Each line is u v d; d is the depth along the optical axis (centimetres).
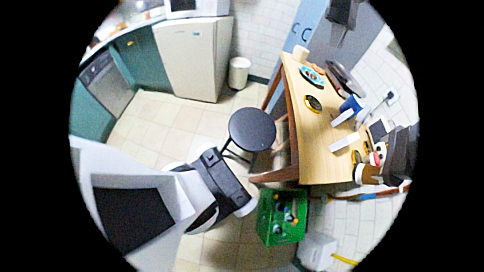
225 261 45.5
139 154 73.9
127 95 88.0
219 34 60.5
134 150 73.8
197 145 92.0
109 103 60.6
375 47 23.6
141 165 10.2
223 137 100.4
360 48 32.9
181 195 15.8
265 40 95.5
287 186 86.7
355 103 26.5
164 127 93.3
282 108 103.9
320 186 65.9
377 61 25.6
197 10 44.8
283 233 48.6
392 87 19.0
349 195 38.3
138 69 76.7
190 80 88.4
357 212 27.7
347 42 35.0
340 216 37.2
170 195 15.3
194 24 45.2
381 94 27.3
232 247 53.8
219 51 74.4
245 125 58.5
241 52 113.1
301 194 65.2
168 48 58.8
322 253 25.1
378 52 22.7
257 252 53.1
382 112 27.3
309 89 36.1
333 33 13.3
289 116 40.2
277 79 67.4
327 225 42.6
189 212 14.6
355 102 26.4
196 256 43.5
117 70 59.1
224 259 46.5
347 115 23.1
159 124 93.5
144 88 111.2
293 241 42.6
